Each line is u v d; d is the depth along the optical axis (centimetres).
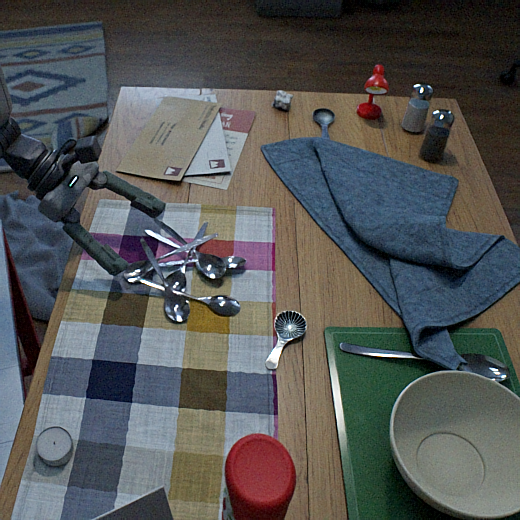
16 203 192.7
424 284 72.0
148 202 78.7
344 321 71.4
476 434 57.2
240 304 74.1
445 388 58.3
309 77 248.4
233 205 87.5
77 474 59.2
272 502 41.9
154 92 111.1
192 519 55.3
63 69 262.2
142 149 97.8
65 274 79.4
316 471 58.1
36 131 228.6
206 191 90.1
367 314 71.9
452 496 53.5
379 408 62.0
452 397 58.5
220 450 60.3
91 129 224.1
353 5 287.3
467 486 54.2
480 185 87.7
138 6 307.6
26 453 61.2
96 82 251.6
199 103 106.4
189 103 106.7
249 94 109.0
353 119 101.7
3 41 285.7
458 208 84.4
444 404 58.7
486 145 209.4
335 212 84.7
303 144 95.6
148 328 72.2
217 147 96.7
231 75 252.4
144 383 66.7
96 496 57.4
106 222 86.2
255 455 44.7
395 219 77.4
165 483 58.0
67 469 59.6
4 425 74.3
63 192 73.5
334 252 79.7
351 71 250.4
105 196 90.5
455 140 96.1
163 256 77.9
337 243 80.3
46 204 72.8
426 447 57.6
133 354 69.6
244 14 294.7
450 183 87.5
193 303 74.6
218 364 68.0
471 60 253.5
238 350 69.2
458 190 87.2
